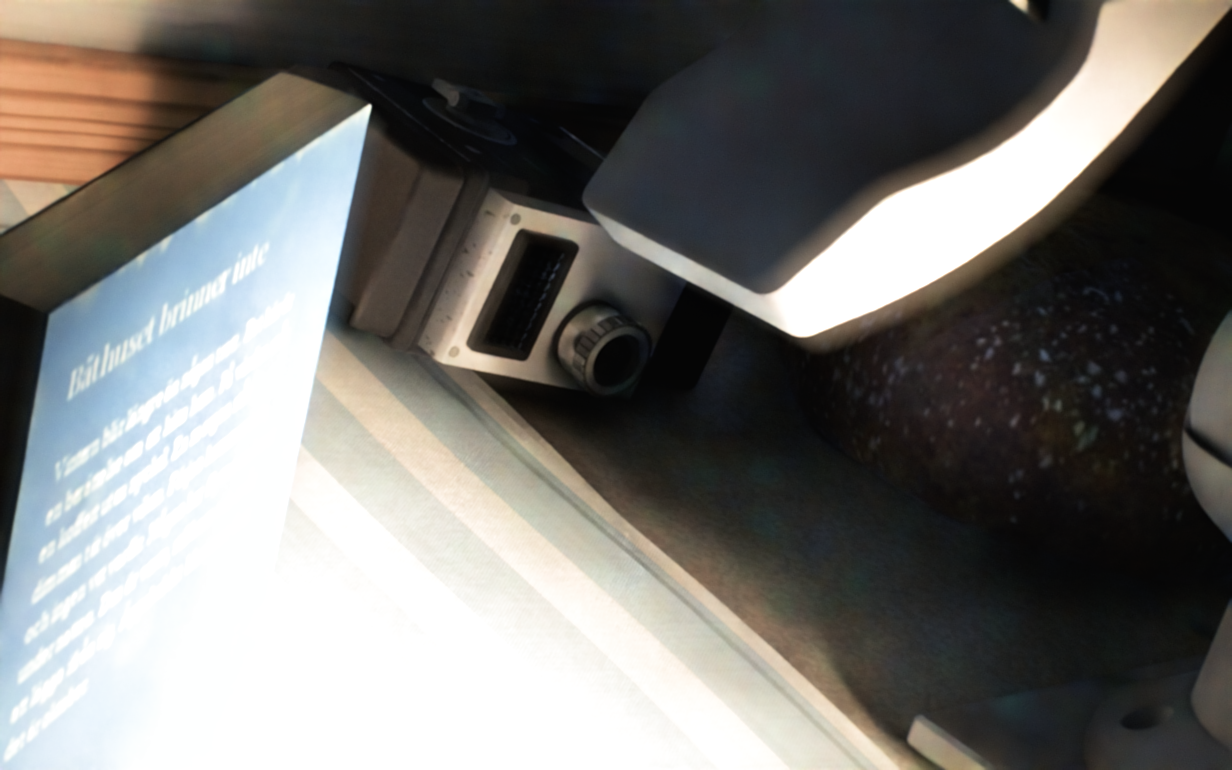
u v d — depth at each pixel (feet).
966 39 1.963
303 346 1.834
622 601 2.807
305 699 2.480
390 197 3.036
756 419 3.348
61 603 1.623
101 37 3.311
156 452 1.674
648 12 3.661
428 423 3.035
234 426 1.772
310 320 1.829
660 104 2.028
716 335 3.334
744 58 2.051
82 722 1.710
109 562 1.666
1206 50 4.156
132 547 1.689
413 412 3.048
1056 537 3.200
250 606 1.906
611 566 2.864
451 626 2.671
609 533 2.928
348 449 2.934
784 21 2.066
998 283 3.233
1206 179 4.267
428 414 3.053
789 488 3.203
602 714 2.610
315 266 1.805
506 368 3.121
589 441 3.155
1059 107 1.893
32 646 1.607
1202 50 4.153
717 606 2.857
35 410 1.509
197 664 1.853
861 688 2.830
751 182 1.936
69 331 1.514
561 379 3.170
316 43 3.450
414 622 2.657
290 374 1.829
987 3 1.962
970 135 1.900
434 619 2.673
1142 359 3.198
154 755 1.837
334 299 3.071
